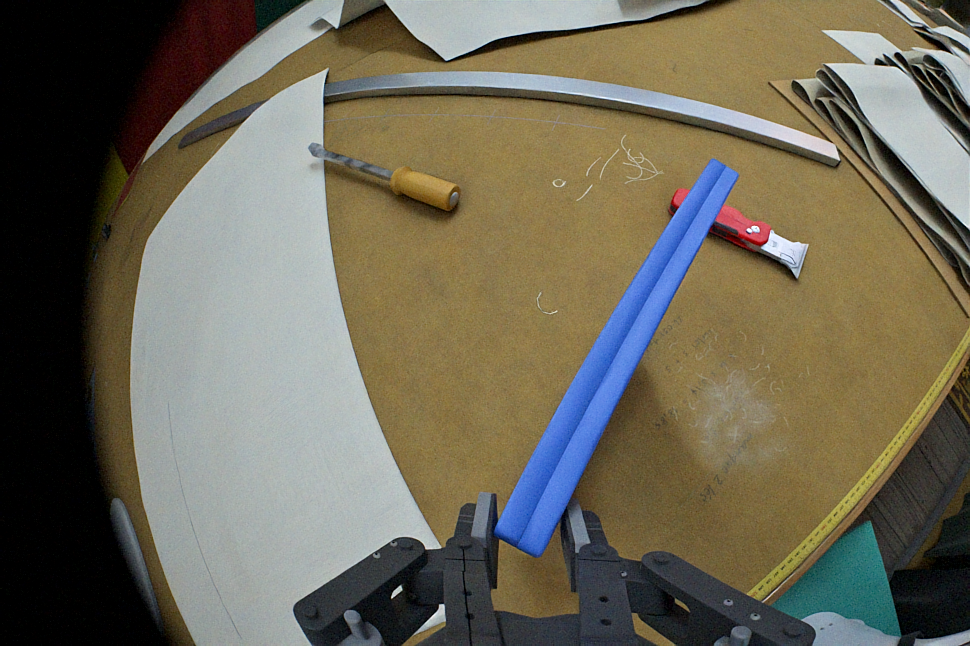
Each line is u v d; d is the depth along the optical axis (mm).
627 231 464
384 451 296
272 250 311
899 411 471
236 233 288
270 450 238
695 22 744
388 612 66
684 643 99
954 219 601
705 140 565
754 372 437
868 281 541
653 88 590
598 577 102
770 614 91
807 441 421
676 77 620
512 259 411
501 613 78
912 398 485
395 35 521
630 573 114
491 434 339
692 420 398
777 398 432
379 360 327
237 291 270
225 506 170
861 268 547
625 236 460
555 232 438
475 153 452
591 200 468
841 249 550
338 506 255
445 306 370
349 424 292
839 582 550
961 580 764
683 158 536
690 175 526
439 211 407
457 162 439
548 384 373
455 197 395
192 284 222
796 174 589
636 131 536
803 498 395
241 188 306
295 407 271
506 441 341
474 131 465
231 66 342
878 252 573
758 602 97
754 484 388
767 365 444
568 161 483
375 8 558
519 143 475
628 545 334
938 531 1145
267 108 349
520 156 467
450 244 397
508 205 435
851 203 601
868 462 431
